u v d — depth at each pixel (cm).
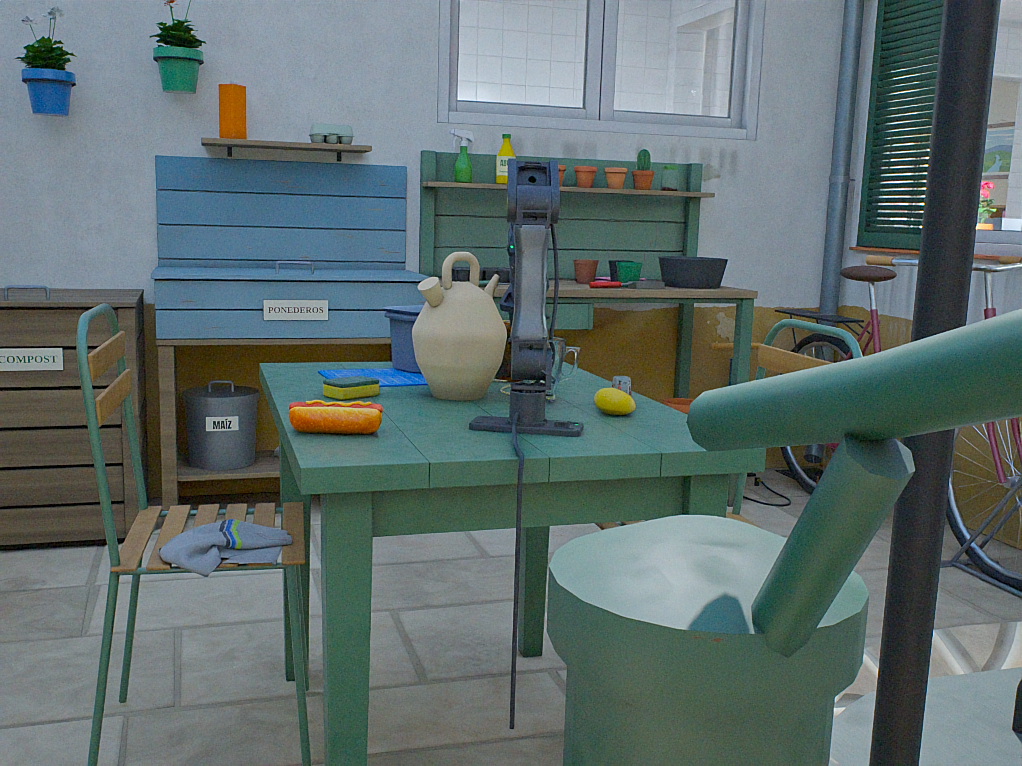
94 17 355.9
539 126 409.0
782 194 445.4
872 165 435.2
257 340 349.8
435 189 398.6
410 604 291.9
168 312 339.9
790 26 432.7
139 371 349.0
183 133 370.9
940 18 393.6
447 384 195.8
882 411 25.4
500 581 312.4
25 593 291.2
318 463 145.8
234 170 376.3
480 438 165.2
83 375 177.6
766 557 34.5
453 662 255.2
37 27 351.5
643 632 32.0
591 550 36.6
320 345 398.5
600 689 33.9
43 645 257.7
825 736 34.8
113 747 210.5
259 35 372.6
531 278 170.0
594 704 34.8
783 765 33.4
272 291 348.5
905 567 46.1
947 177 43.1
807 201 449.4
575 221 417.5
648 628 31.9
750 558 34.2
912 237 410.9
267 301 348.2
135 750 209.8
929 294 44.1
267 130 379.0
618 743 34.1
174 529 206.3
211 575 310.4
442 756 211.4
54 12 339.1
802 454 427.6
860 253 442.6
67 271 367.5
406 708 231.1
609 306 431.1
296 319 352.1
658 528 36.5
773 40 431.4
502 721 226.4
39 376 317.9
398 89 390.2
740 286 447.4
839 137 437.5
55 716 222.7
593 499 164.3
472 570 321.2
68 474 325.3
